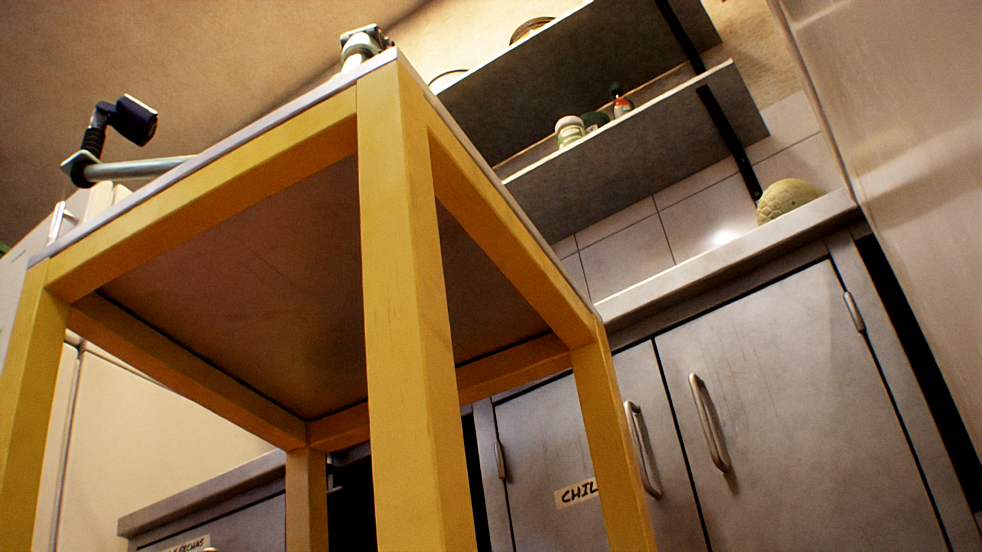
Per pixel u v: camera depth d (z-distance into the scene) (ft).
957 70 0.616
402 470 1.244
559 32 5.851
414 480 1.225
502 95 6.279
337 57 9.292
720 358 3.024
